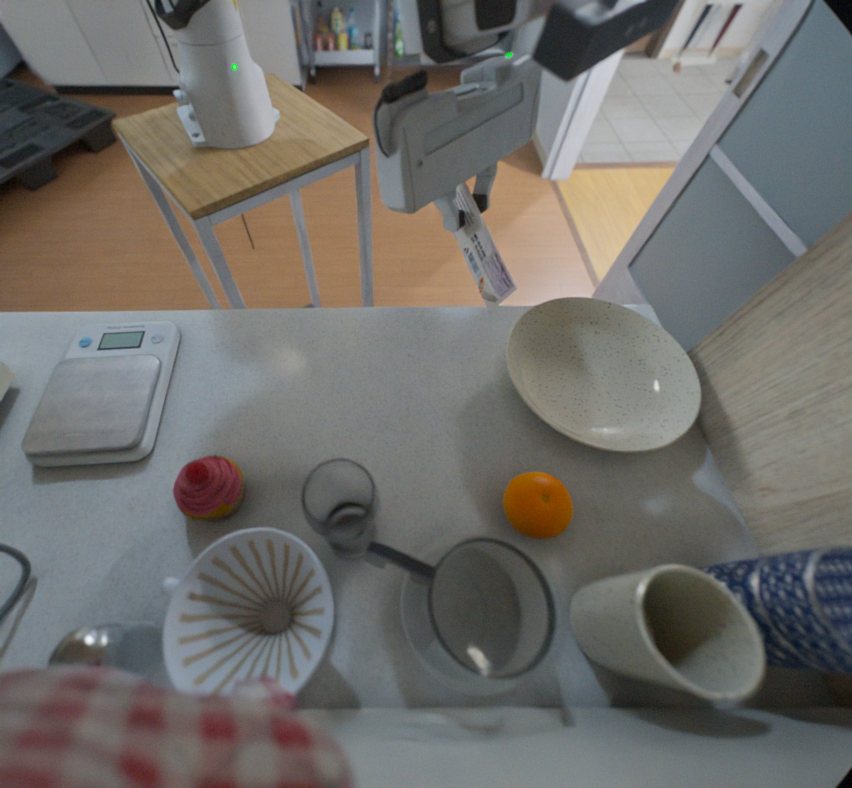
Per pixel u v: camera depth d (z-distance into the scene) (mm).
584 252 1891
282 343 494
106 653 263
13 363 483
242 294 1771
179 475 339
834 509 304
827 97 840
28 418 443
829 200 841
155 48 2510
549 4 247
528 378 449
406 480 402
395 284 1792
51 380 435
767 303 353
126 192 2187
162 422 439
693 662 275
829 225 841
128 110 2672
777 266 946
